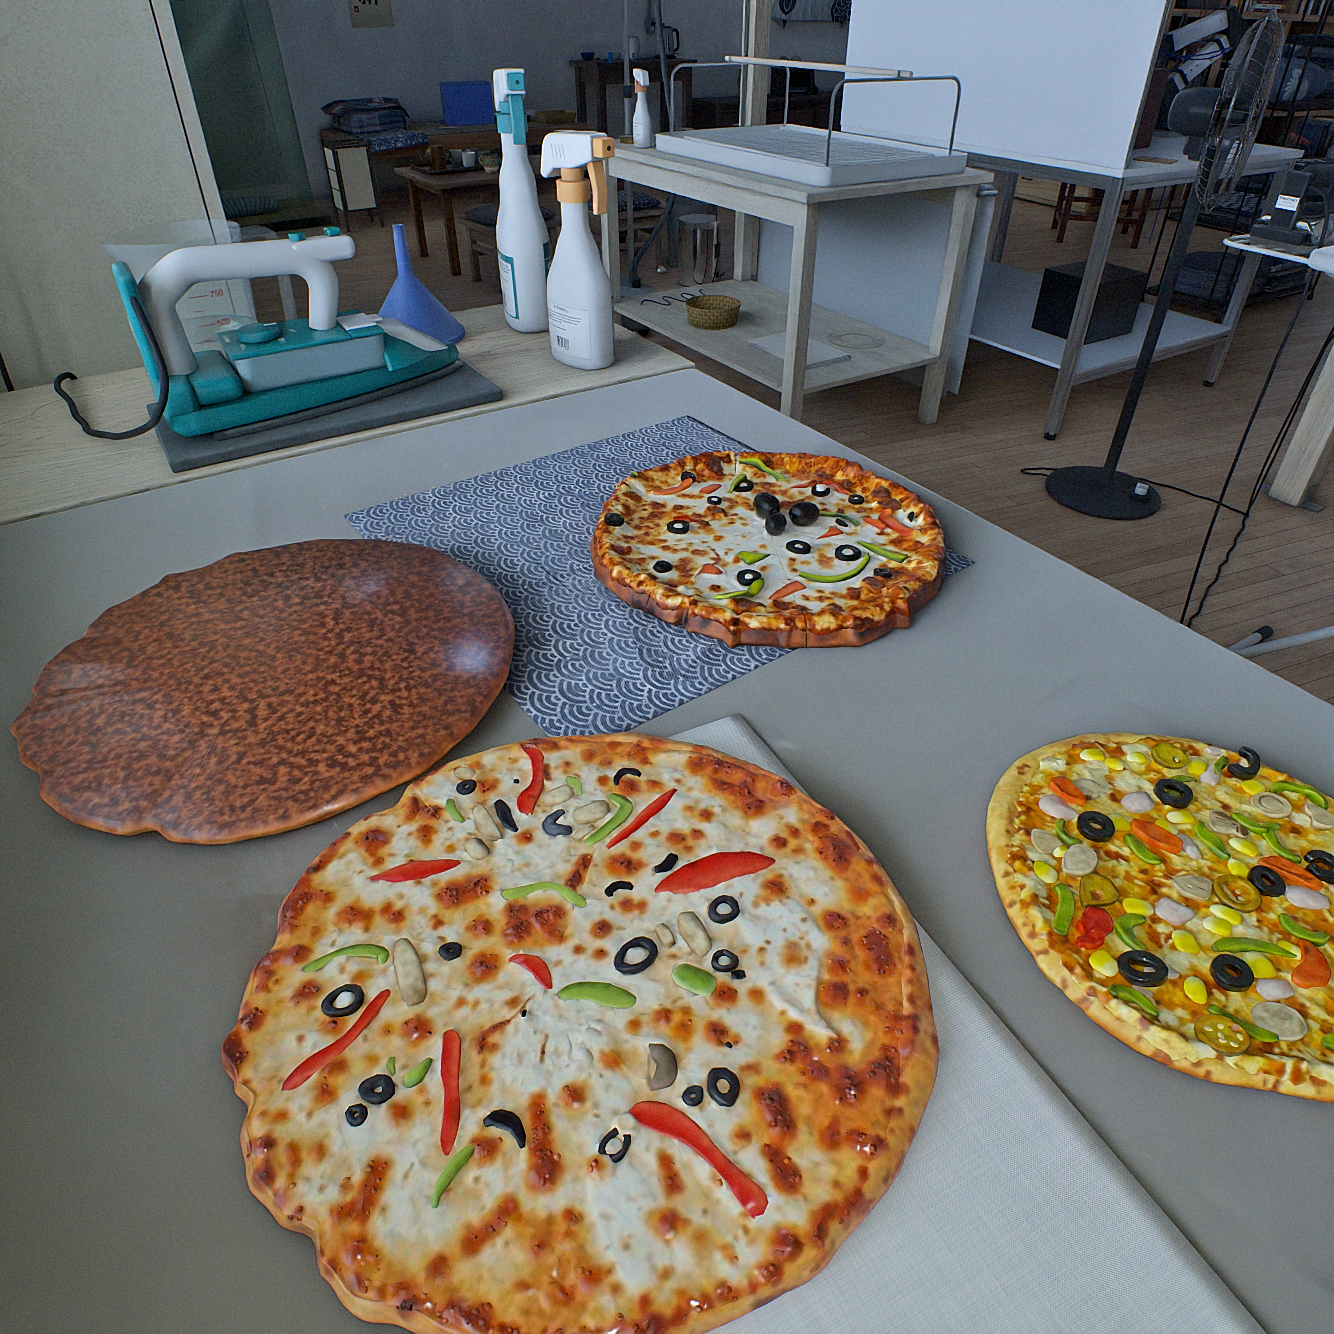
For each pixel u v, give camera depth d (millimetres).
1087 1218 290
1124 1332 264
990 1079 329
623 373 941
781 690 516
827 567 603
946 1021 348
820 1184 290
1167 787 440
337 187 5391
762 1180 291
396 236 966
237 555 610
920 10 2751
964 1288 275
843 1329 266
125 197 974
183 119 968
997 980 365
